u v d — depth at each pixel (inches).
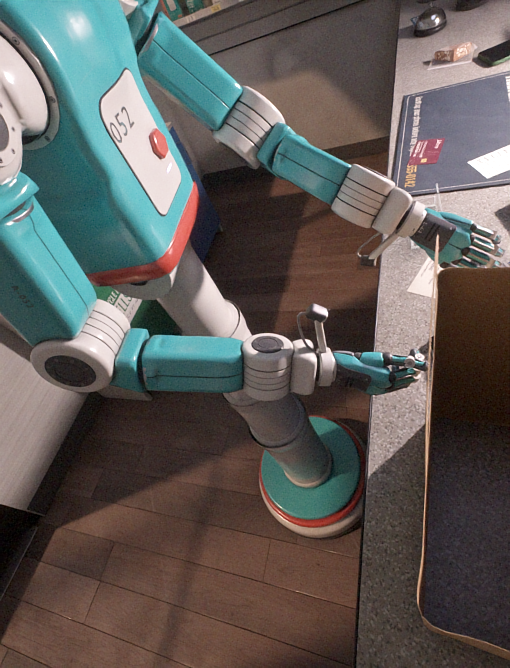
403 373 15.74
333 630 42.93
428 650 13.27
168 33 17.65
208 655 45.45
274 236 89.96
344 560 46.44
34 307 13.15
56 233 13.47
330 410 58.66
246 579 48.76
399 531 15.55
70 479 67.35
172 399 70.47
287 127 19.76
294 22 77.60
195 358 15.63
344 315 68.83
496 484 15.42
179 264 20.16
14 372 60.02
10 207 11.20
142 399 72.36
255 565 49.37
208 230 90.49
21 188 11.57
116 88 14.29
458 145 29.05
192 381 16.10
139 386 16.32
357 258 76.38
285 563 48.35
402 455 17.23
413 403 18.47
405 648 13.48
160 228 16.95
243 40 82.16
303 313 15.15
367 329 65.35
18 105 10.94
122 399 74.70
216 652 45.35
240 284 83.62
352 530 48.03
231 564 50.40
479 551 14.36
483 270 10.09
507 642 12.78
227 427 62.96
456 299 11.30
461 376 14.46
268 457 51.18
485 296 10.82
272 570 48.37
